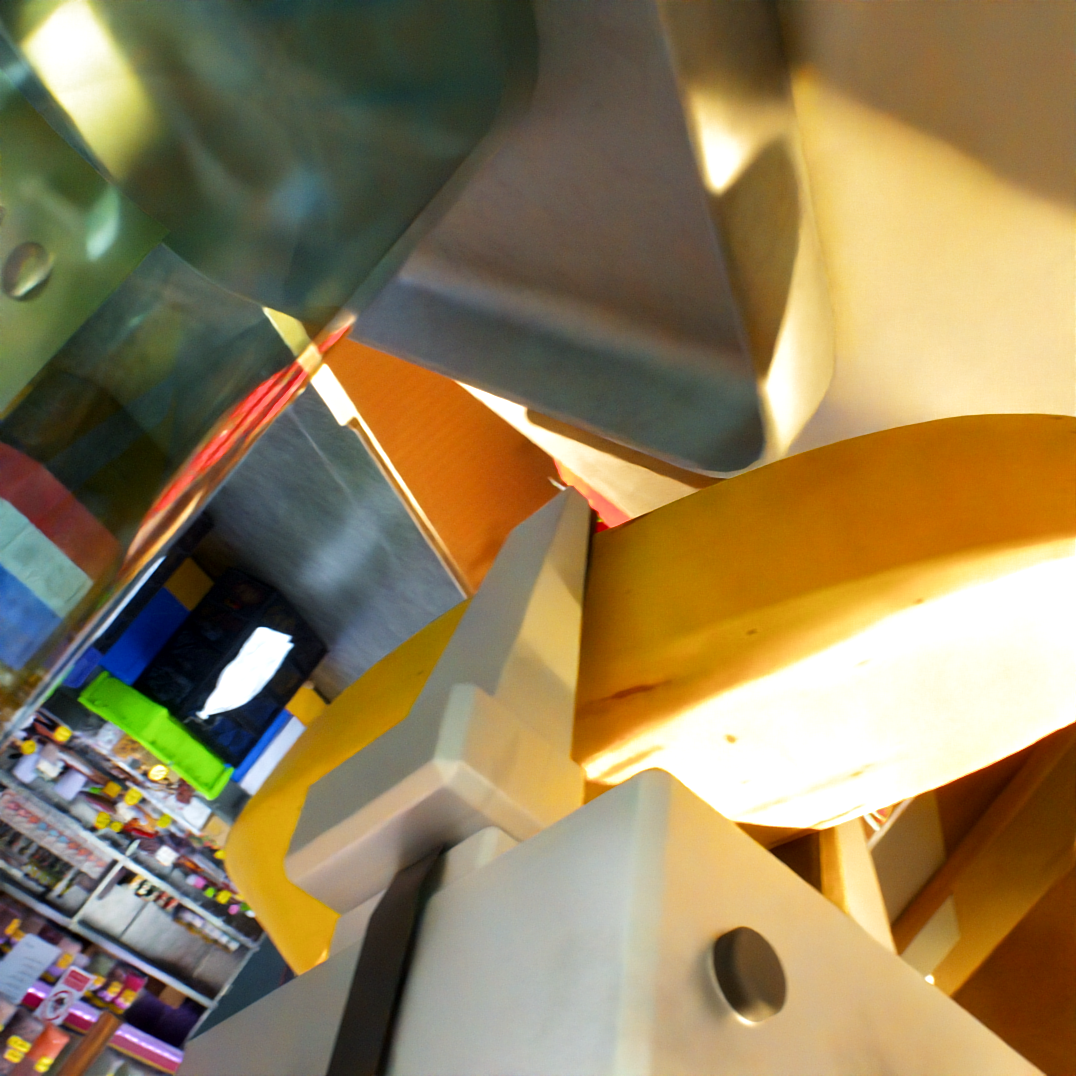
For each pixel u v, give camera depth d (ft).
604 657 0.484
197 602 20.208
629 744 0.479
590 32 0.576
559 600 0.473
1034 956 0.810
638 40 0.563
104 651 16.356
